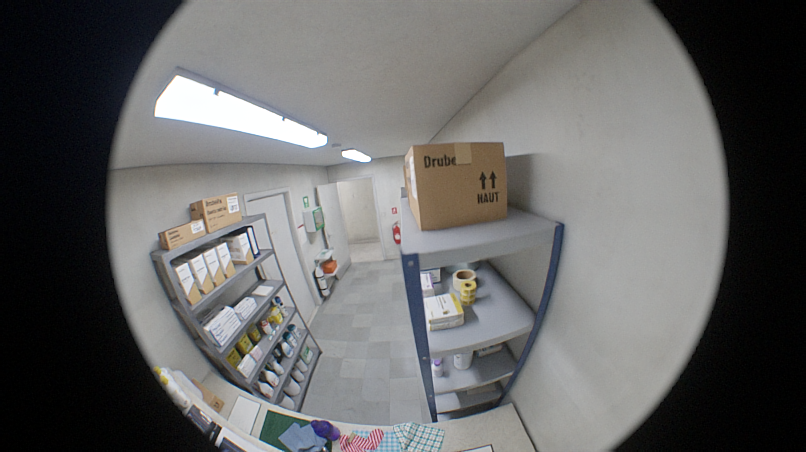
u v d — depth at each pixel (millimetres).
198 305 446
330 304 2780
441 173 496
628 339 141
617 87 162
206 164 865
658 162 120
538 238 410
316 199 3353
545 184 485
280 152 1516
